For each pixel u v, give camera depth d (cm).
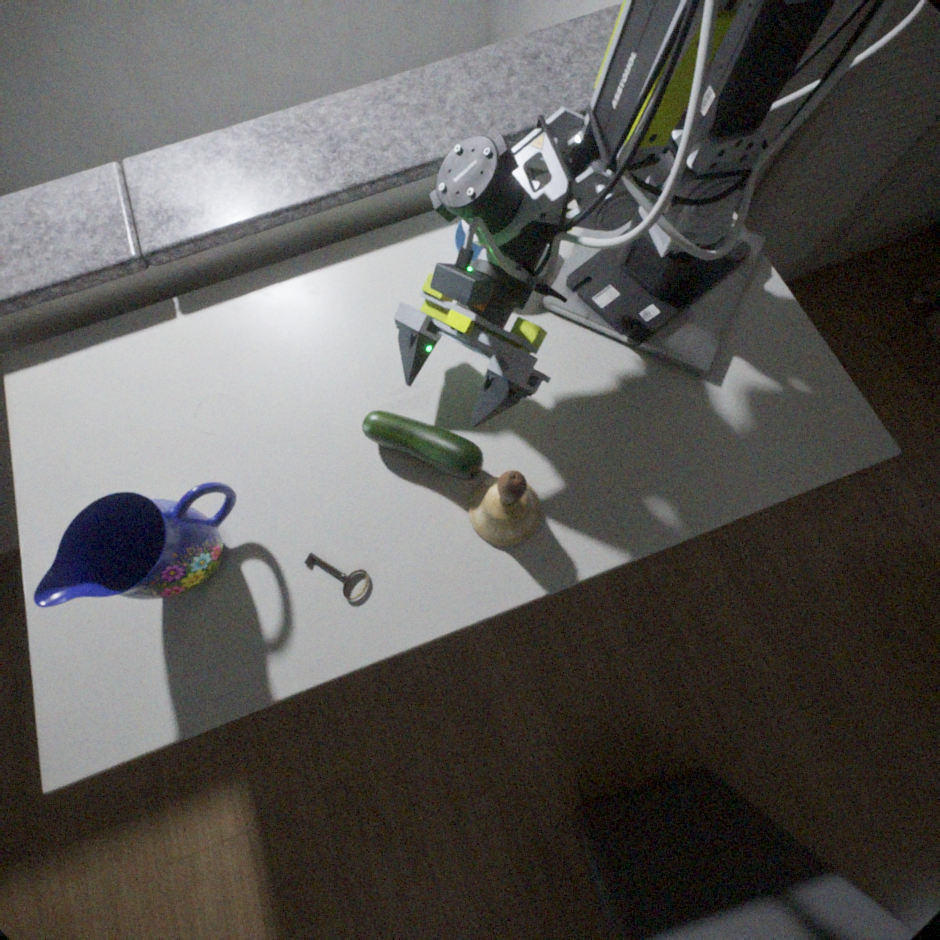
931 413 128.7
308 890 103.9
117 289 60.9
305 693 115.4
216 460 55.0
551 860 103.5
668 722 110.1
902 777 105.0
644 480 52.1
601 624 117.0
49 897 105.5
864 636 113.5
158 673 48.5
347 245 63.0
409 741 111.4
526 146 40.0
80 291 59.2
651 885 74.7
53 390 58.6
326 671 47.9
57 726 47.5
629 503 51.4
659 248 49.5
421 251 62.2
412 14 136.1
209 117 141.6
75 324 63.5
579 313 56.7
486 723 111.8
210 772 111.4
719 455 52.5
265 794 109.6
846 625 114.4
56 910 104.7
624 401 54.8
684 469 52.2
